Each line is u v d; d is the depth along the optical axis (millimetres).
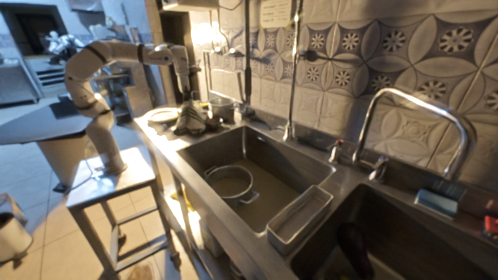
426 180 712
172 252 1321
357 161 832
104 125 966
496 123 571
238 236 586
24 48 7132
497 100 557
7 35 4397
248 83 764
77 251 1463
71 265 1378
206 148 1163
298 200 655
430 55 628
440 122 658
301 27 927
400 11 650
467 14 552
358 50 773
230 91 1552
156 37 2596
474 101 589
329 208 664
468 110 604
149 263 1369
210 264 1167
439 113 476
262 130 1235
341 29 797
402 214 717
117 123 3583
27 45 7153
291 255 534
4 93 4246
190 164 1124
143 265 1358
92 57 793
